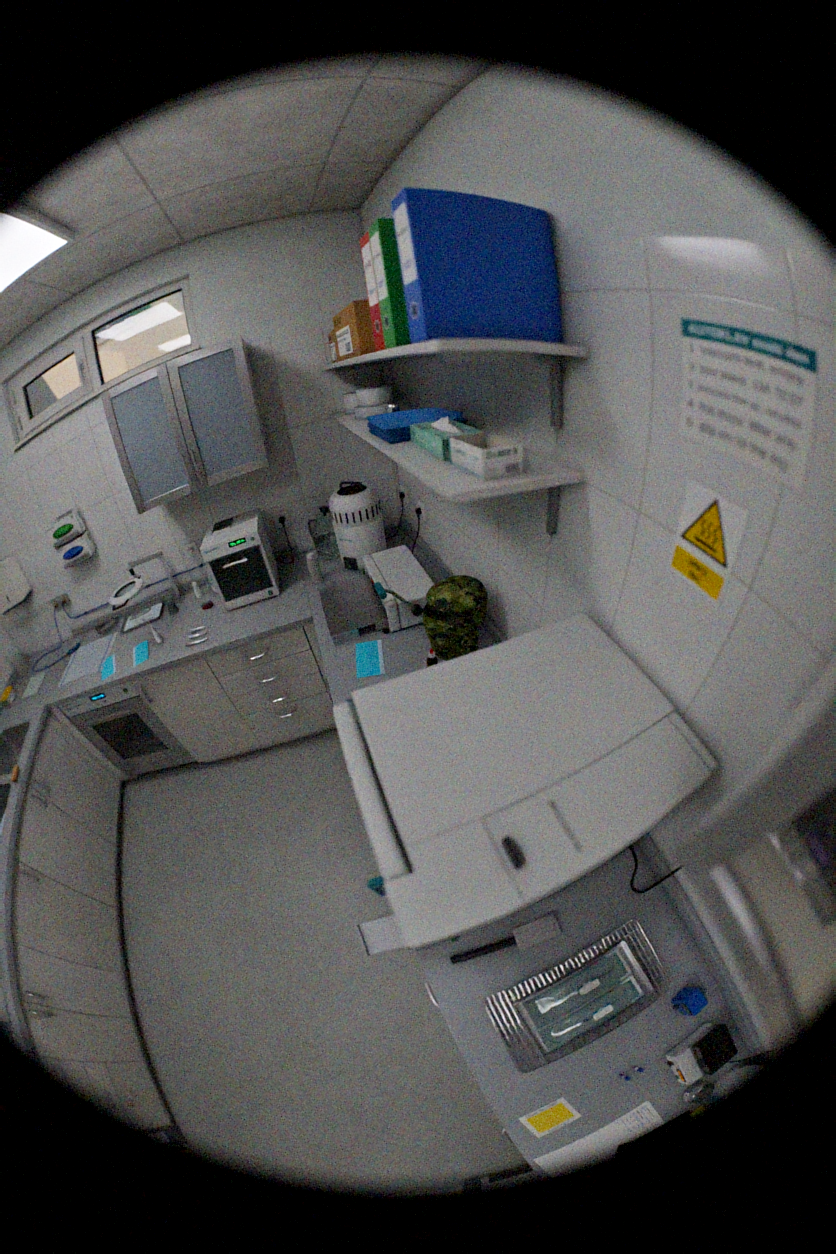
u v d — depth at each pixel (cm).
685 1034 22.3
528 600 105.6
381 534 176.3
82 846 117.6
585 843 42.0
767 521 30.2
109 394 94.9
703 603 46.2
